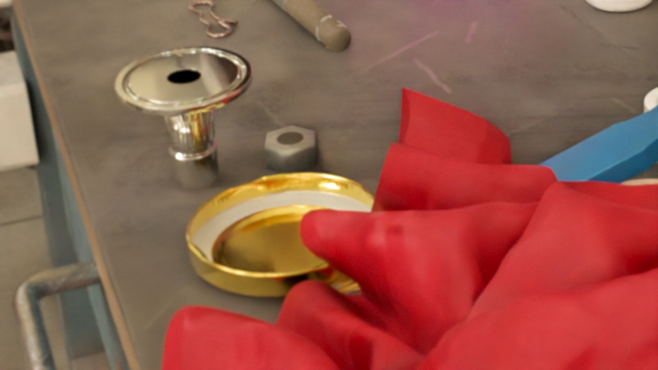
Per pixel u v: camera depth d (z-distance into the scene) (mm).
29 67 1442
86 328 1568
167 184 612
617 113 653
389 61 701
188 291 547
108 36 733
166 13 753
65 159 692
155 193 606
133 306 540
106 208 597
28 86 1448
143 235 580
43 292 742
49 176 1491
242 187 589
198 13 749
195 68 600
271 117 658
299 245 568
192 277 555
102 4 765
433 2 756
